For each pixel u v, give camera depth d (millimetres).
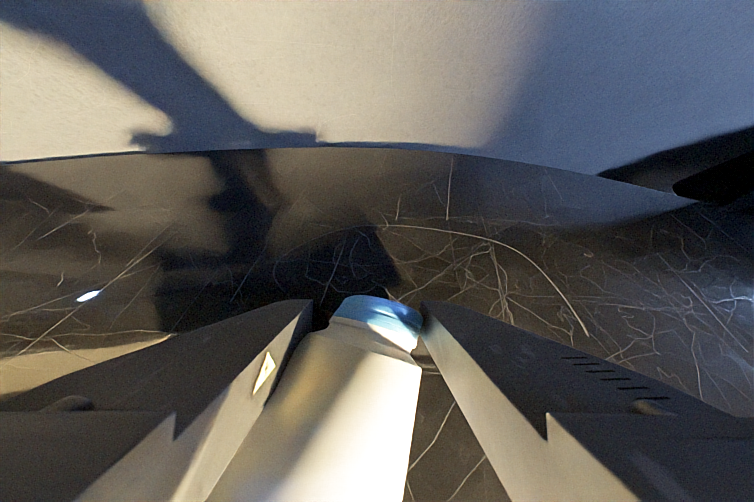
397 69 232
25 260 134
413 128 316
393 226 164
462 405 54
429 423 85
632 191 207
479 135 362
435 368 98
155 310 114
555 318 116
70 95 193
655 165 674
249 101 230
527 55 248
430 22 198
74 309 113
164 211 170
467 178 216
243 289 124
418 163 236
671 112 418
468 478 75
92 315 111
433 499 71
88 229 154
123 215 165
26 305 114
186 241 148
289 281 128
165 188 192
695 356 104
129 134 236
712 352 106
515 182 213
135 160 226
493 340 59
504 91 288
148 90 201
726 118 486
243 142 277
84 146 238
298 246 147
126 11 154
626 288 130
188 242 148
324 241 151
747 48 307
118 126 226
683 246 156
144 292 121
